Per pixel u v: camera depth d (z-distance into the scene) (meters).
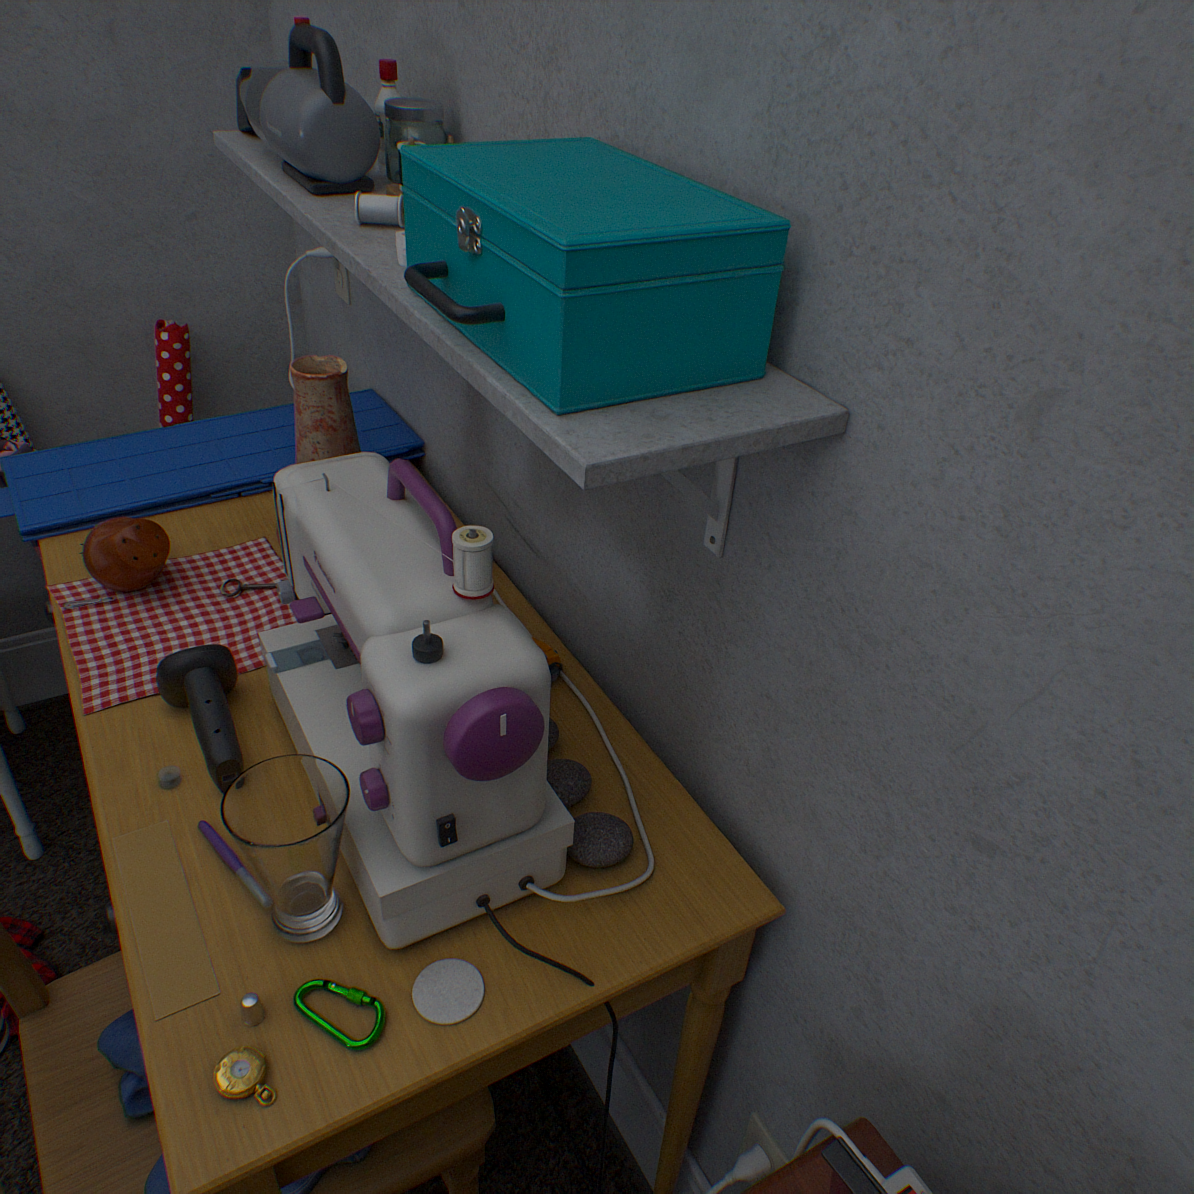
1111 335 0.494
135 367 1.844
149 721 0.999
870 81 0.586
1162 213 0.458
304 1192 0.926
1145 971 0.573
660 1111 1.297
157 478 1.352
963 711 0.648
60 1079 1.007
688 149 0.754
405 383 1.497
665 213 0.632
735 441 0.629
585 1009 0.779
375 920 0.784
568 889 0.862
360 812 0.805
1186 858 0.531
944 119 0.548
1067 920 0.615
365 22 1.271
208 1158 0.663
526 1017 0.761
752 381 0.697
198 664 0.957
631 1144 1.405
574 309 0.591
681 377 0.662
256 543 1.275
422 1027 0.749
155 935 0.798
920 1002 0.766
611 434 0.612
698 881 0.879
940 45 0.539
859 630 0.719
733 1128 1.129
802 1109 0.975
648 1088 1.321
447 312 0.653
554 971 0.795
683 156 0.761
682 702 0.982
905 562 0.661
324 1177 0.947
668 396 0.666
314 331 1.906
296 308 1.936
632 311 0.613
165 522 1.306
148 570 1.114
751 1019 1.023
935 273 0.580
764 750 0.872
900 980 0.782
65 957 1.610
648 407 0.649
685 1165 1.257
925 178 0.569
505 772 0.694
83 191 1.650
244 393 1.976
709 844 0.914
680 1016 1.182
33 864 1.755
